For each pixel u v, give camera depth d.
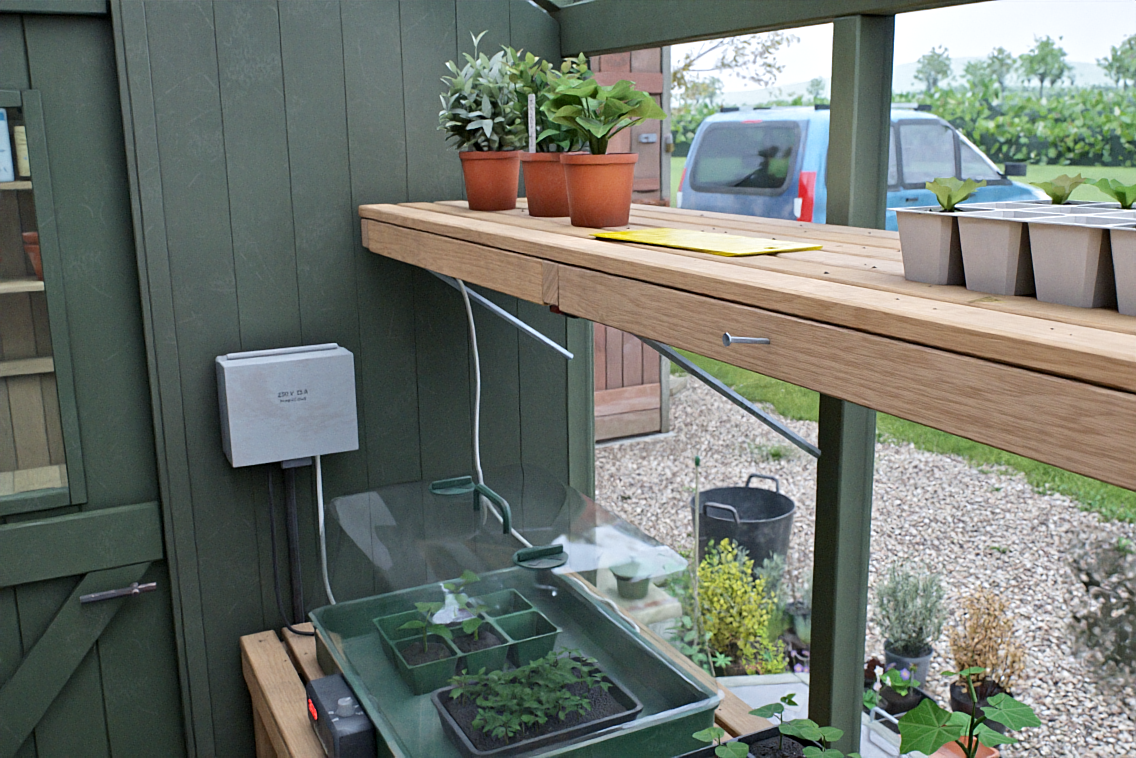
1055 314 0.626
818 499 1.311
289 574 1.737
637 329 0.930
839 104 1.200
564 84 1.230
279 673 1.578
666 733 1.307
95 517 1.597
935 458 5.523
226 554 1.684
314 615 1.565
